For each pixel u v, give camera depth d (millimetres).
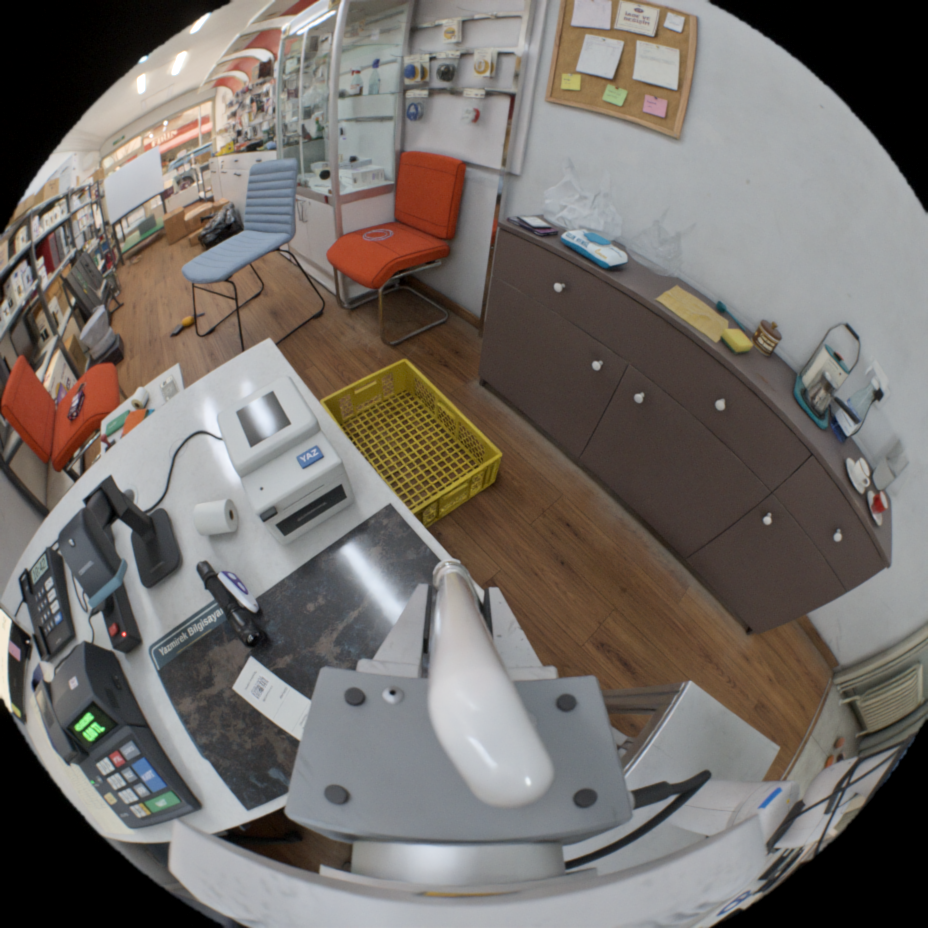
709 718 364
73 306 1266
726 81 306
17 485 627
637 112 639
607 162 871
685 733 354
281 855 521
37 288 599
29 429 547
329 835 59
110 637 291
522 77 750
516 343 1326
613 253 865
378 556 468
